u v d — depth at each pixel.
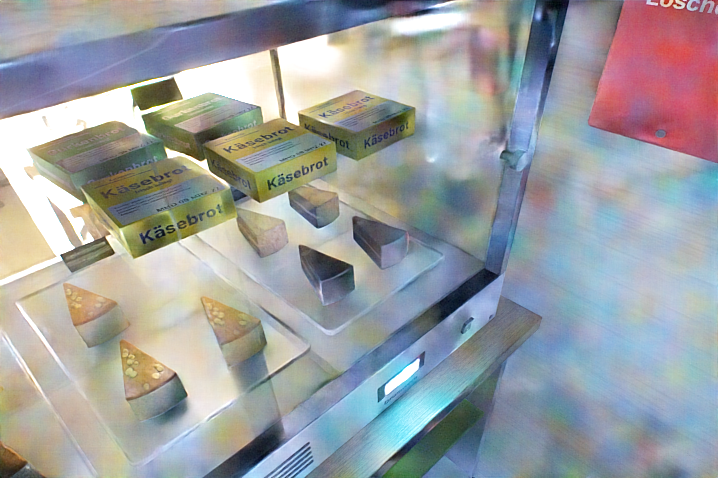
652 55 0.540
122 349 0.654
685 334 0.746
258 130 0.653
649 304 0.762
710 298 0.690
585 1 0.606
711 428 0.801
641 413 0.889
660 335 0.777
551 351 0.968
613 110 0.599
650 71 0.550
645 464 0.948
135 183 0.551
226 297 0.807
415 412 0.776
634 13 0.532
